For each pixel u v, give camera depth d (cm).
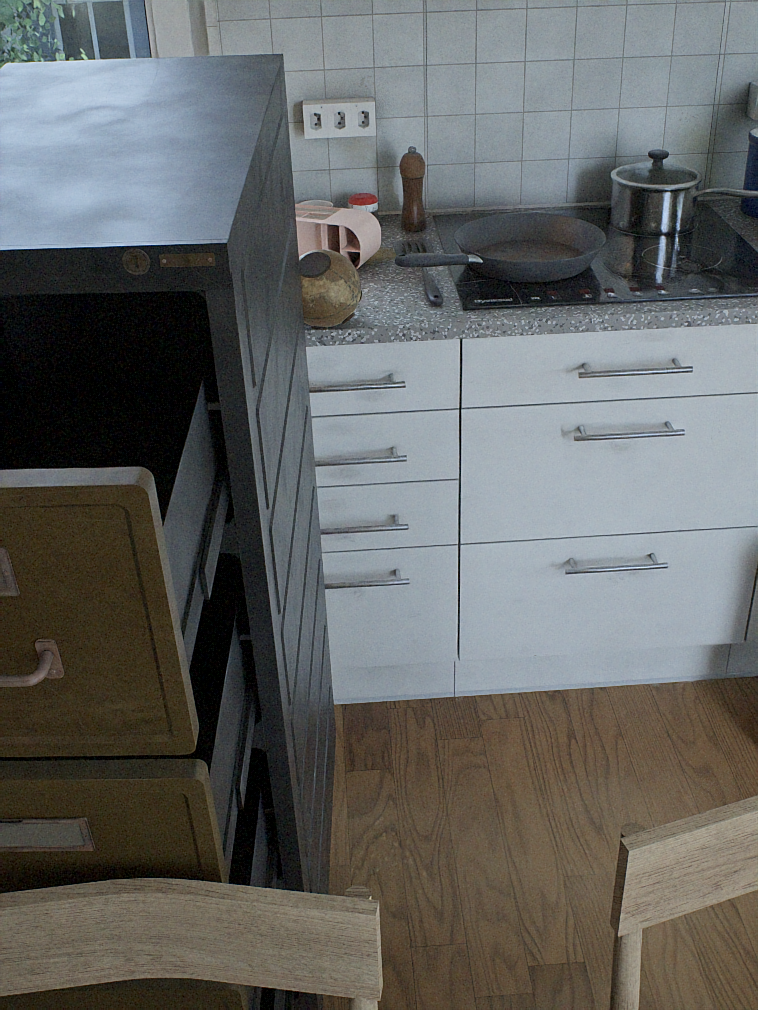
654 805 215.8
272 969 101.3
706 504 214.2
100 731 91.2
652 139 234.9
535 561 218.6
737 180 240.6
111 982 112.2
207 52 225.7
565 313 190.2
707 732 232.2
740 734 231.4
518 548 216.7
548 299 194.2
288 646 138.8
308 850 159.1
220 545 119.0
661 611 227.2
